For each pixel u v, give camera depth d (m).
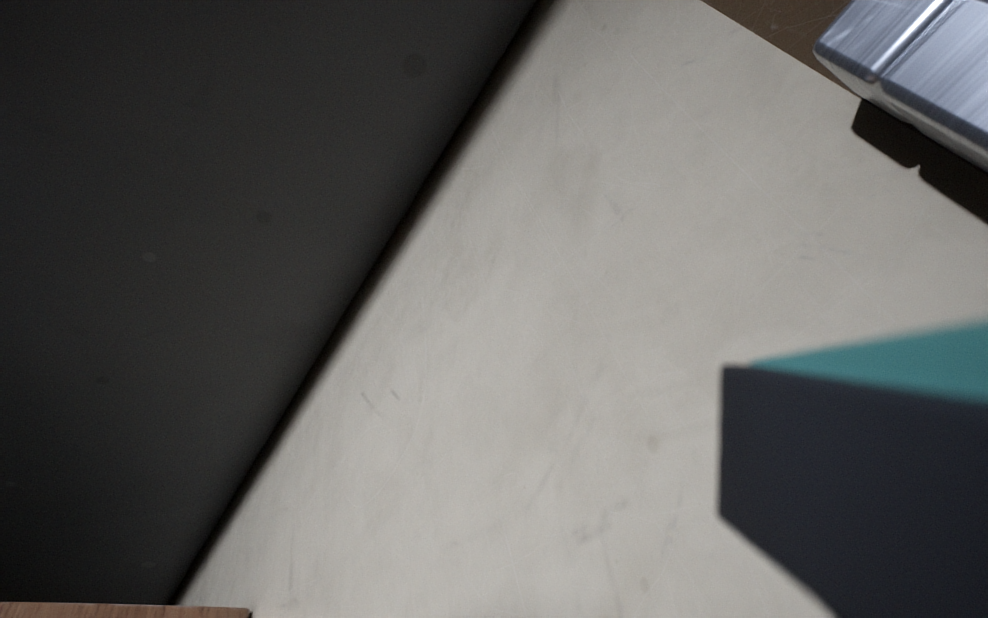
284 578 0.379
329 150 0.349
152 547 0.577
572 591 0.173
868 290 0.129
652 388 0.172
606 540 0.169
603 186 0.221
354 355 0.395
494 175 0.301
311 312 0.426
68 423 0.448
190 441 0.489
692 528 0.147
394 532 0.275
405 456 0.289
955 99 0.102
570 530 0.182
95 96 0.304
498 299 0.261
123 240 0.360
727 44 0.189
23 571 0.559
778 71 0.168
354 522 0.315
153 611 0.378
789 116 0.160
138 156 0.328
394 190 0.375
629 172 0.211
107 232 0.354
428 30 0.316
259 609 0.401
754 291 0.153
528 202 0.264
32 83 0.295
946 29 0.107
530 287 0.242
